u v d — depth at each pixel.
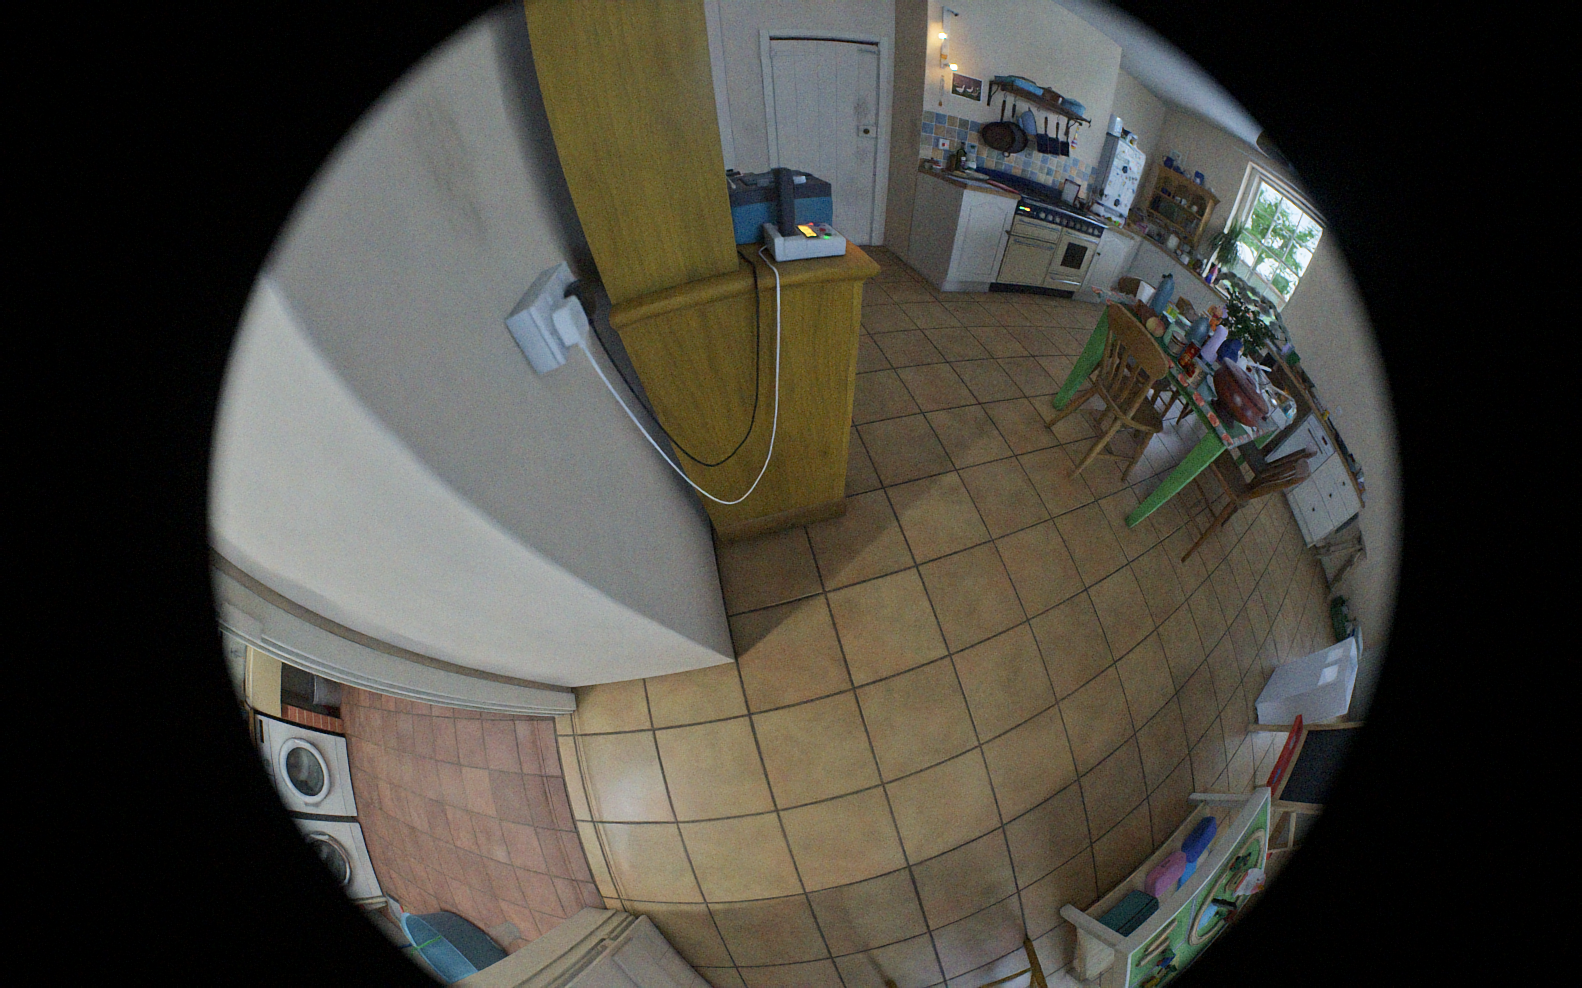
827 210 0.556
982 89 1.061
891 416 1.604
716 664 1.089
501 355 0.252
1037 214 1.607
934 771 0.905
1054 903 0.535
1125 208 1.739
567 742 0.944
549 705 0.870
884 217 2.482
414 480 0.154
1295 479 0.439
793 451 0.972
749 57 1.014
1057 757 0.864
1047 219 1.636
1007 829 0.760
